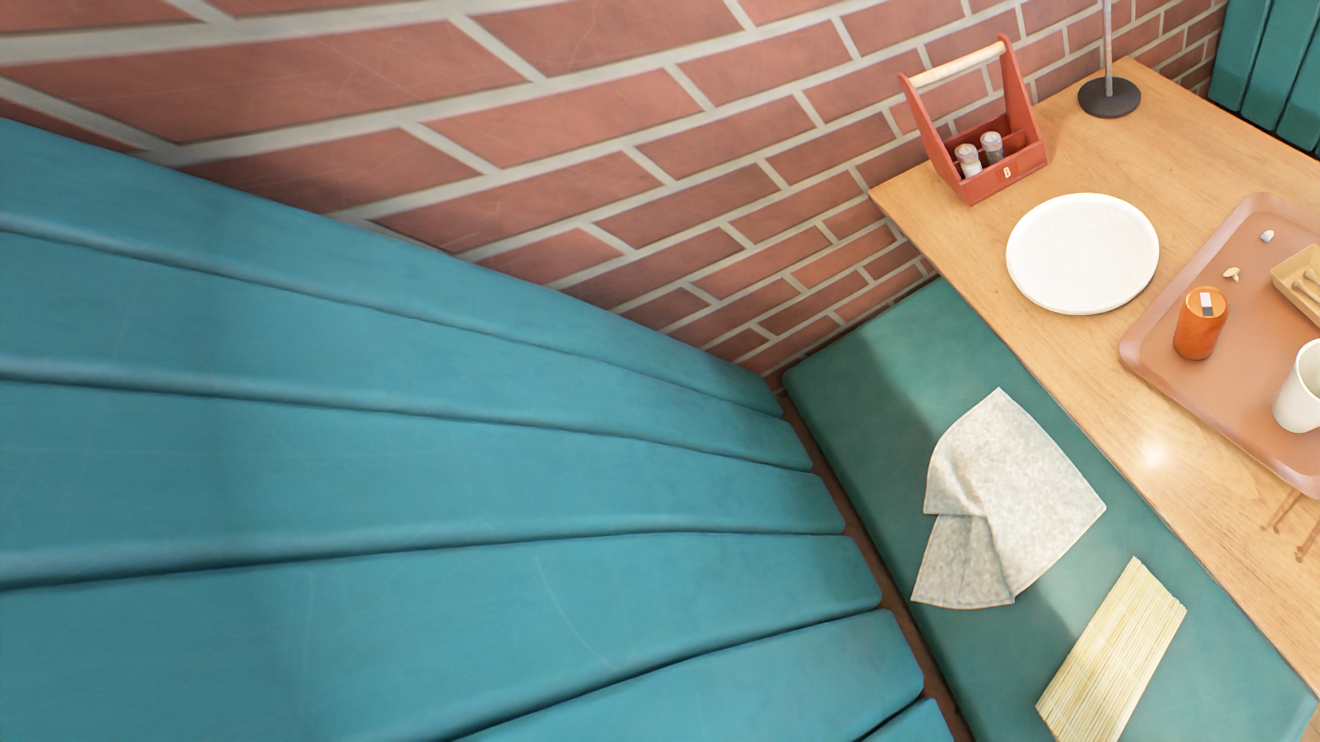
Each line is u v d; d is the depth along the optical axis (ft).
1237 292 2.250
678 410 2.041
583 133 1.846
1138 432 1.867
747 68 2.020
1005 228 2.516
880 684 1.859
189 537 0.975
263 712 0.887
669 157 2.036
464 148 1.715
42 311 1.099
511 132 1.748
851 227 2.788
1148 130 2.992
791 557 1.933
